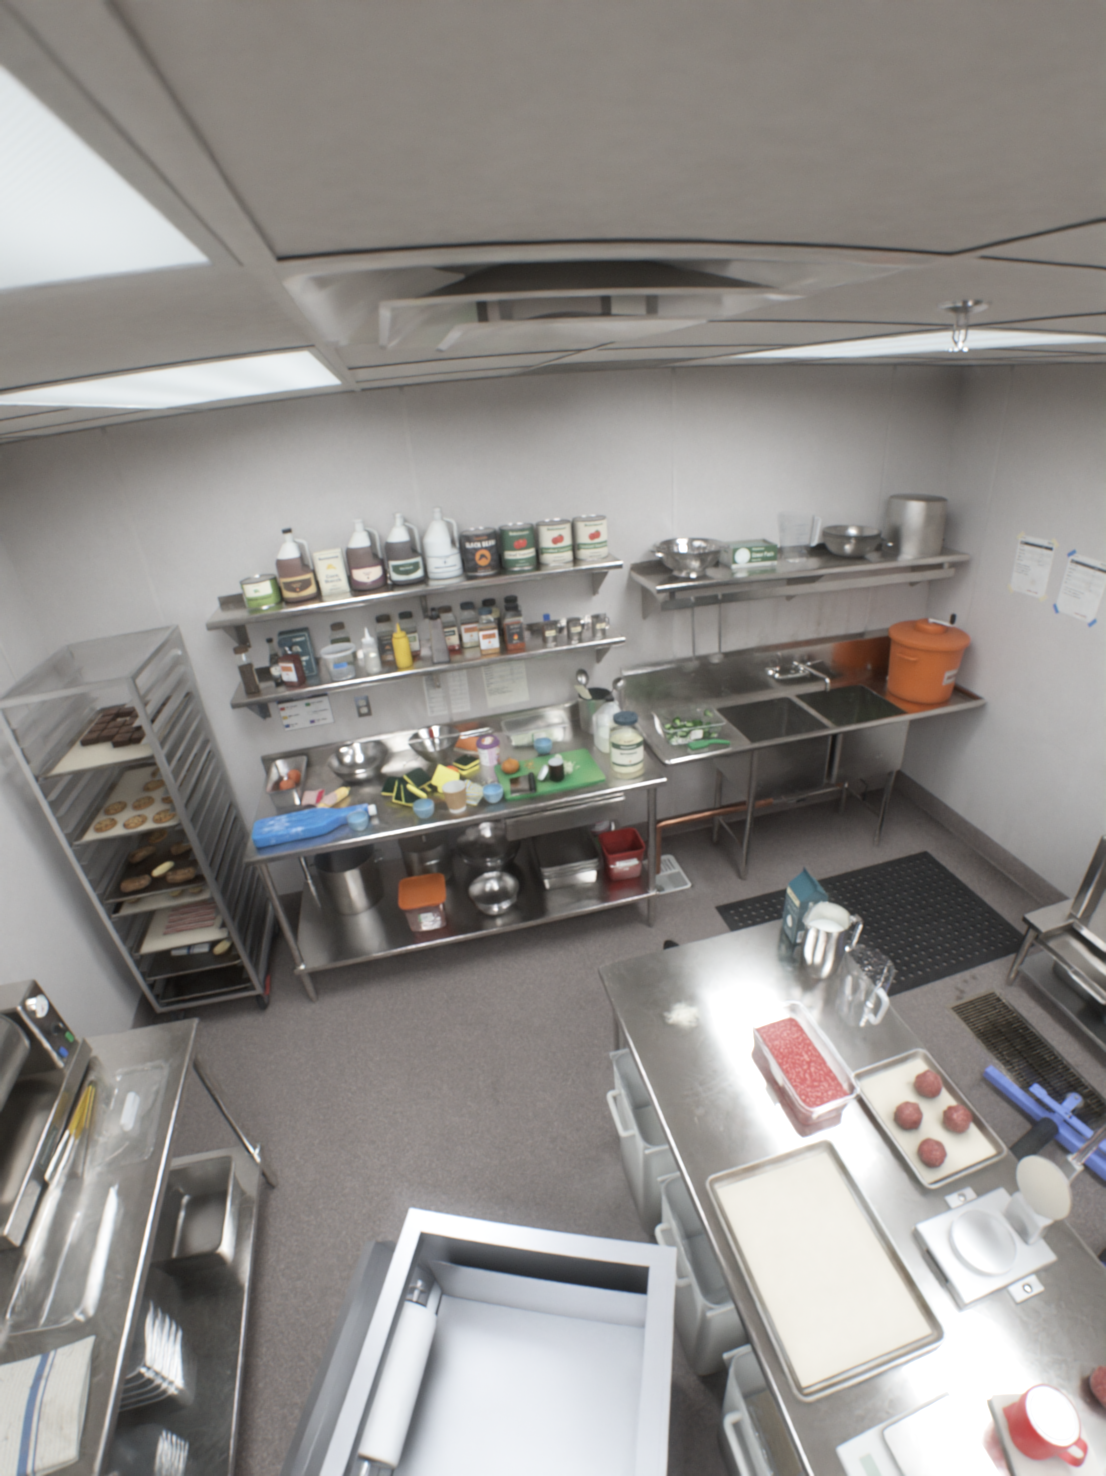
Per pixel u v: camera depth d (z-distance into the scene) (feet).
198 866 8.714
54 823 7.715
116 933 8.674
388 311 1.872
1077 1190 6.793
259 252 1.307
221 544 8.971
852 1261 4.074
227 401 6.873
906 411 10.472
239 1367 5.343
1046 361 8.182
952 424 10.775
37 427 5.859
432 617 9.462
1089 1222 6.482
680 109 0.824
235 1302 5.822
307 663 9.644
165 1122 5.297
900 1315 3.759
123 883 8.614
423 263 1.556
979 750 11.841
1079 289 2.339
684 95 0.782
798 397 9.956
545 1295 4.532
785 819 13.698
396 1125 8.338
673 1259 4.282
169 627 8.907
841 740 11.013
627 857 10.886
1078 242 1.570
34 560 8.380
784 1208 4.434
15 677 8.062
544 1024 9.665
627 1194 7.384
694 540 10.571
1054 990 8.722
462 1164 7.833
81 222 0.975
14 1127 4.991
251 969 9.532
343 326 2.602
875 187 1.179
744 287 2.048
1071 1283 3.777
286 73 0.643
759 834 13.322
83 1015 8.231
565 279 1.968
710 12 0.592
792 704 12.024
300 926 10.629
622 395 9.355
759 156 1.014
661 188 1.174
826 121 0.870
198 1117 8.491
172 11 0.507
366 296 2.363
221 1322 5.665
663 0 0.569
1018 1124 7.577
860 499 11.061
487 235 1.442
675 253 1.669
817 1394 3.415
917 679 11.314
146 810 8.617
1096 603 8.973
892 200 1.263
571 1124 8.231
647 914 11.566
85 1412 3.501
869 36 0.637
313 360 3.817
